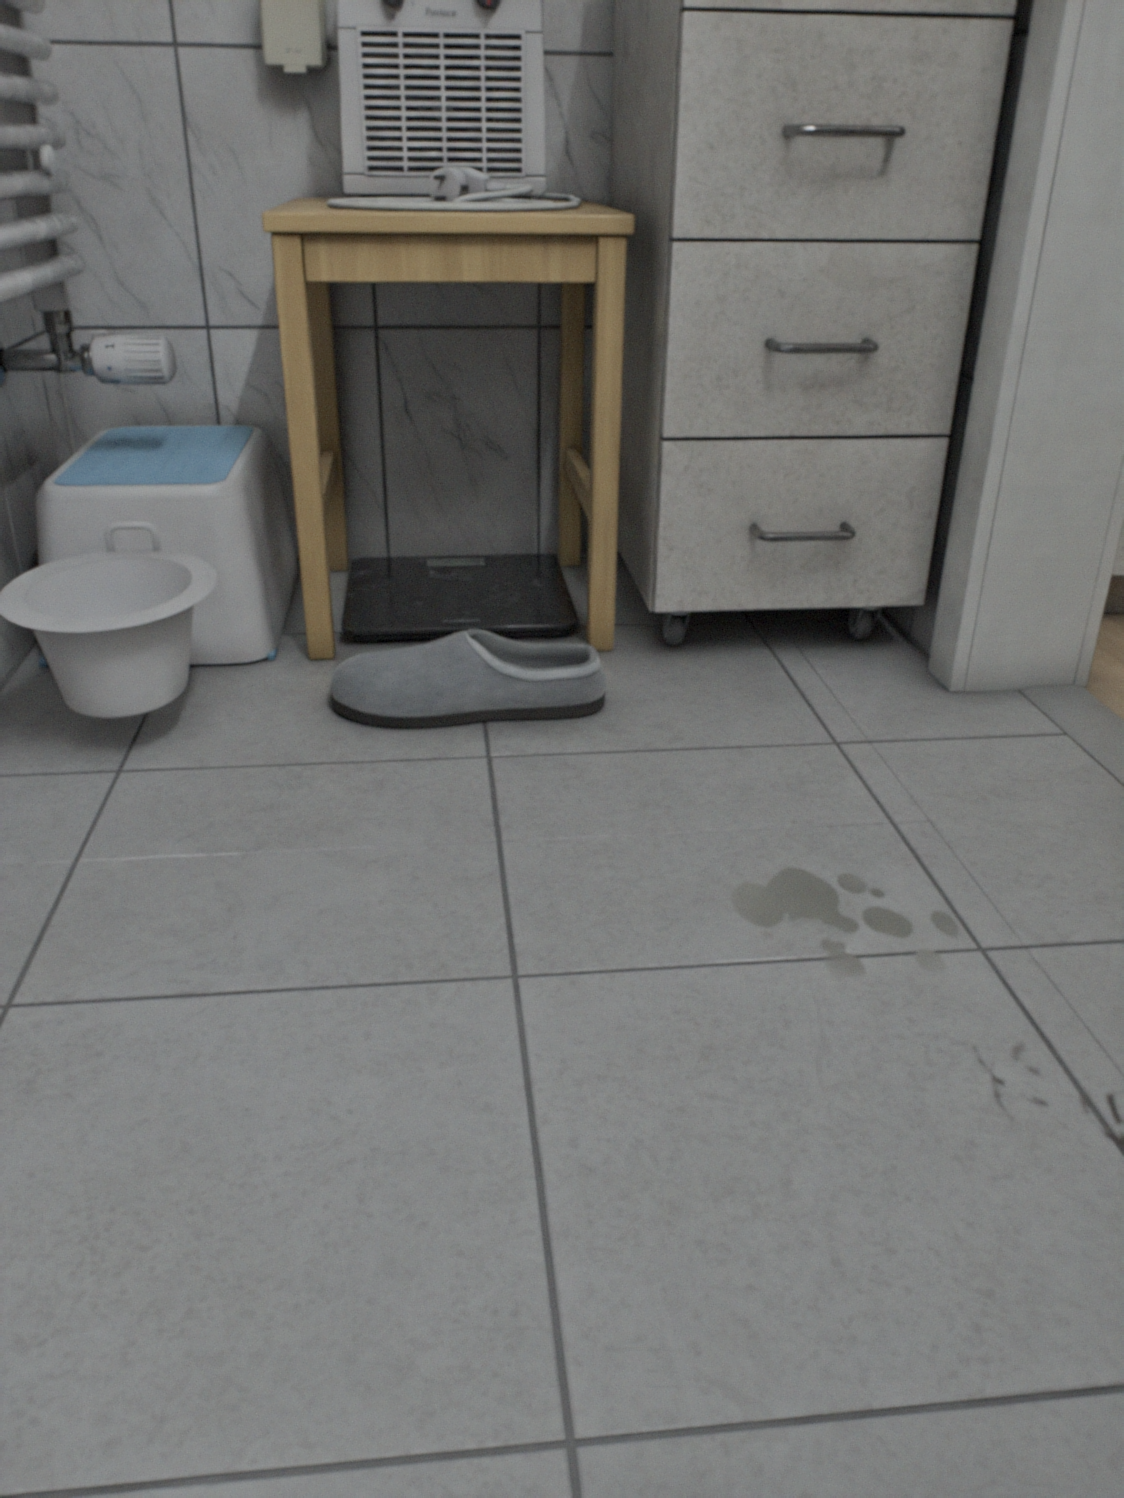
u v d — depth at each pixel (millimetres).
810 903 904
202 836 982
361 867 942
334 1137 686
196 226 1437
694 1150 680
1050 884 932
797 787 1070
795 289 1142
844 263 1136
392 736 1152
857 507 1246
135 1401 540
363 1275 602
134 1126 691
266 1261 609
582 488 1399
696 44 1041
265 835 984
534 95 1266
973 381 1216
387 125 1262
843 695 1252
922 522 1261
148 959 833
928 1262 613
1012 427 1141
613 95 1396
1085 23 993
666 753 1127
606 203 1474
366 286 1486
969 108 1088
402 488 1603
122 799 1035
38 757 1104
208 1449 521
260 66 1370
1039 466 1161
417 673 1156
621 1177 662
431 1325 577
